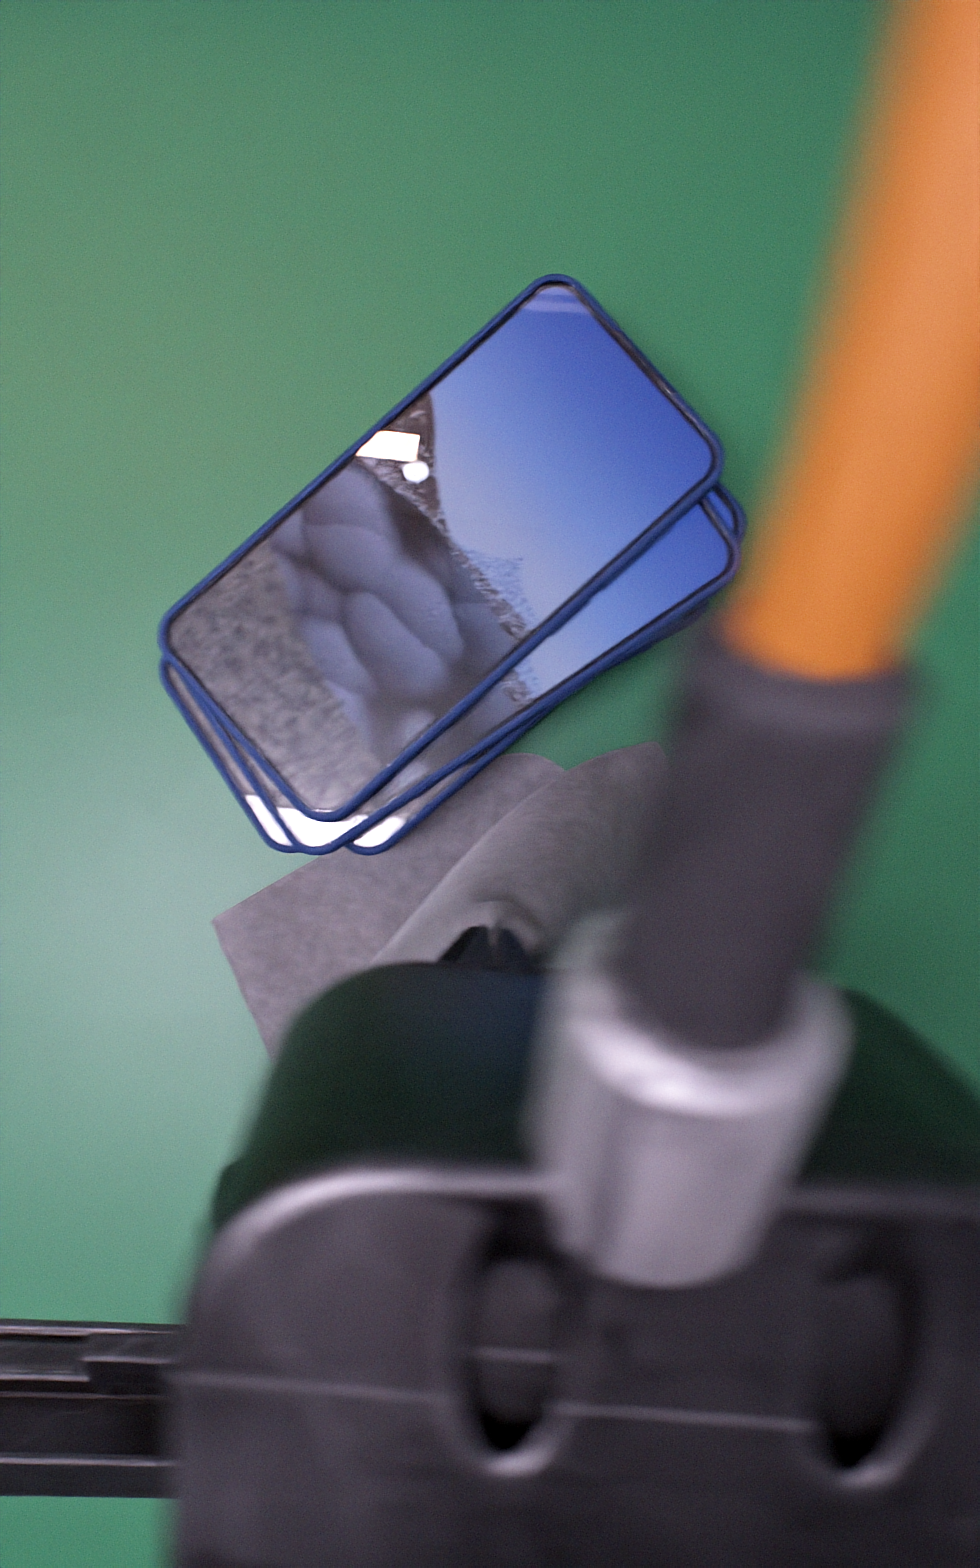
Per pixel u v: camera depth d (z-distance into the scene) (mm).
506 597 264
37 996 313
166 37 318
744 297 315
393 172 316
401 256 316
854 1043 59
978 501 314
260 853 313
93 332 316
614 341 265
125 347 316
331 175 317
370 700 265
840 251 315
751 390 315
